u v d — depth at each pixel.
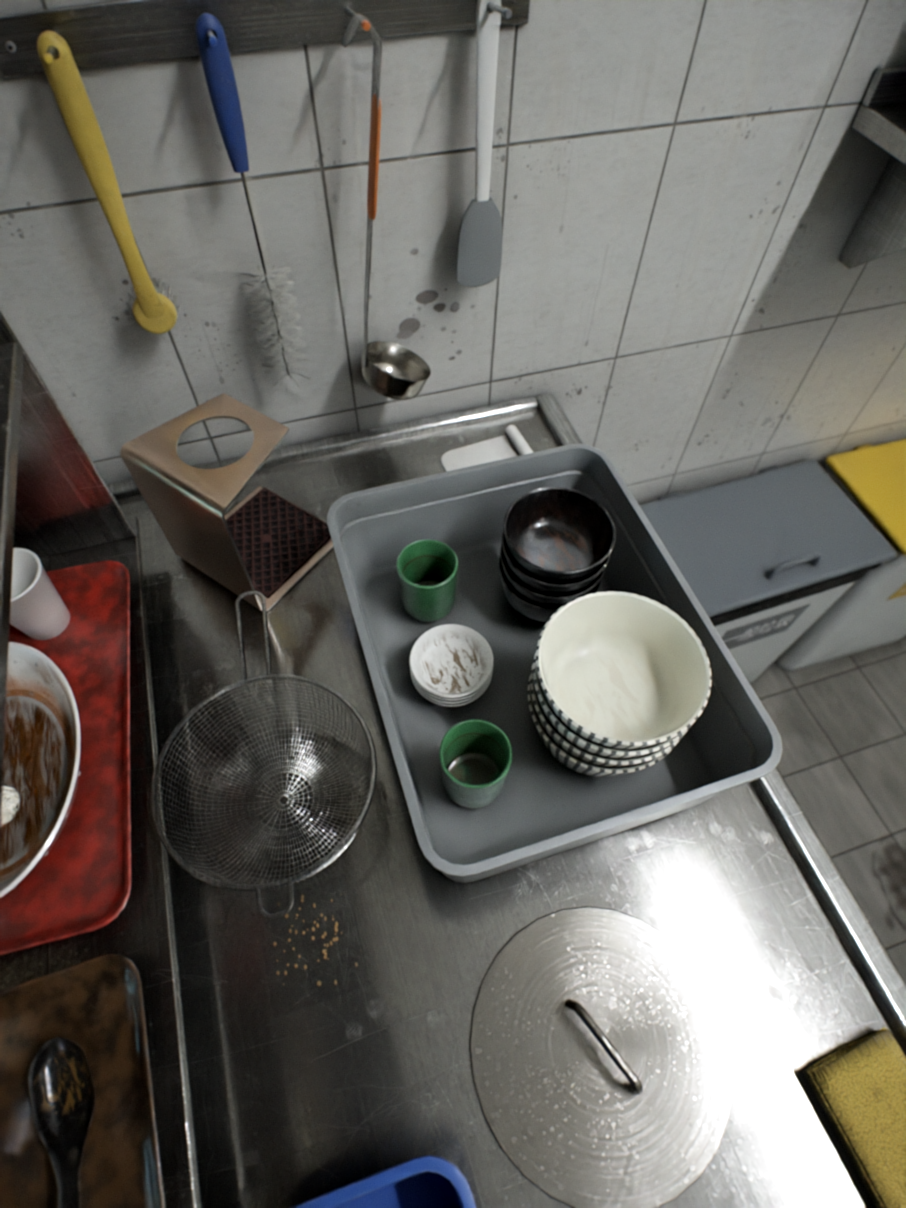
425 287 0.789
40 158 0.573
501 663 0.749
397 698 0.723
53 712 0.626
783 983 0.581
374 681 0.591
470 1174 0.506
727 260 0.893
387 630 0.769
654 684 0.634
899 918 1.400
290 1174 0.504
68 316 0.688
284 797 0.664
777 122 0.755
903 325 1.116
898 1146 0.502
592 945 0.594
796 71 0.714
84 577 0.719
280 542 0.829
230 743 0.694
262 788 0.668
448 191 0.706
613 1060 0.521
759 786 0.669
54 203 0.603
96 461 0.843
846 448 1.383
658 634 0.625
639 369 1.010
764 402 1.171
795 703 1.672
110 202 0.573
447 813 0.656
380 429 0.935
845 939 0.595
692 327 0.973
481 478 0.749
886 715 1.658
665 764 0.687
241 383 0.818
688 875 0.630
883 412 1.315
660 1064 0.545
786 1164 0.512
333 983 0.575
